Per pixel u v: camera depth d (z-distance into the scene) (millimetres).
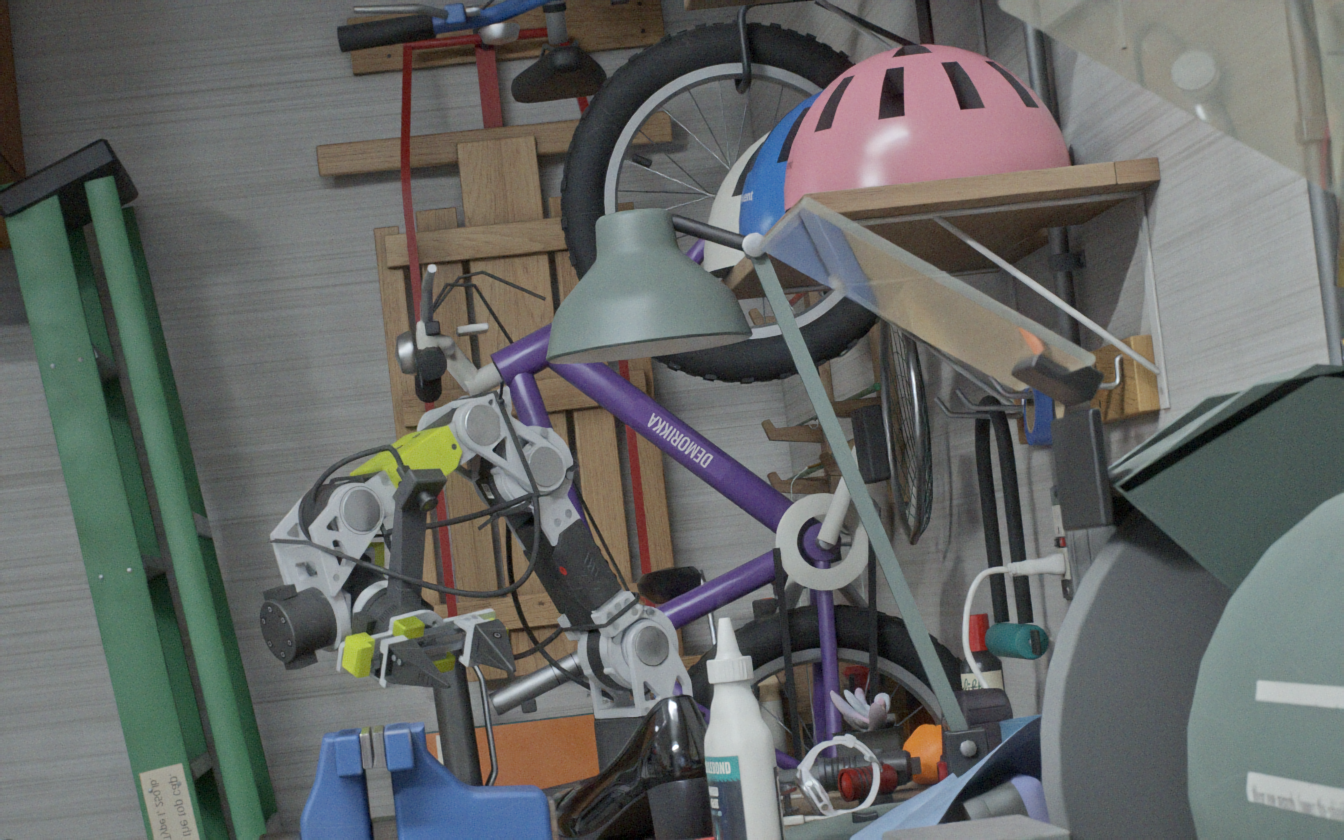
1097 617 700
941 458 3700
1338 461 696
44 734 4933
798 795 2827
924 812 1782
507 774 4834
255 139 5022
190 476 4840
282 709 4969
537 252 4969
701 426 5056
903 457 3784
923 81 2582
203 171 5011
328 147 4962
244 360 4998
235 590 4974
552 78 4322
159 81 5014
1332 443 696
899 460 3949
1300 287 2209
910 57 2607
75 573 4953
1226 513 693
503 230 4950
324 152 4961
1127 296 2712
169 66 5017
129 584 4434
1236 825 605
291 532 4987
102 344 4839
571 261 3492
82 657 4946
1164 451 692
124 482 4470
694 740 2463
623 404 3461
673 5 5096
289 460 4994
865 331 3501
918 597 3972
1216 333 2441
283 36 5036
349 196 5029
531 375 3464
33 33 5001
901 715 3879
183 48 5021
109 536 4439
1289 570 615
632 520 5037
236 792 4426
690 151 5083
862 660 3475
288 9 5040
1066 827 697
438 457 2838
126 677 4419
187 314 4994
